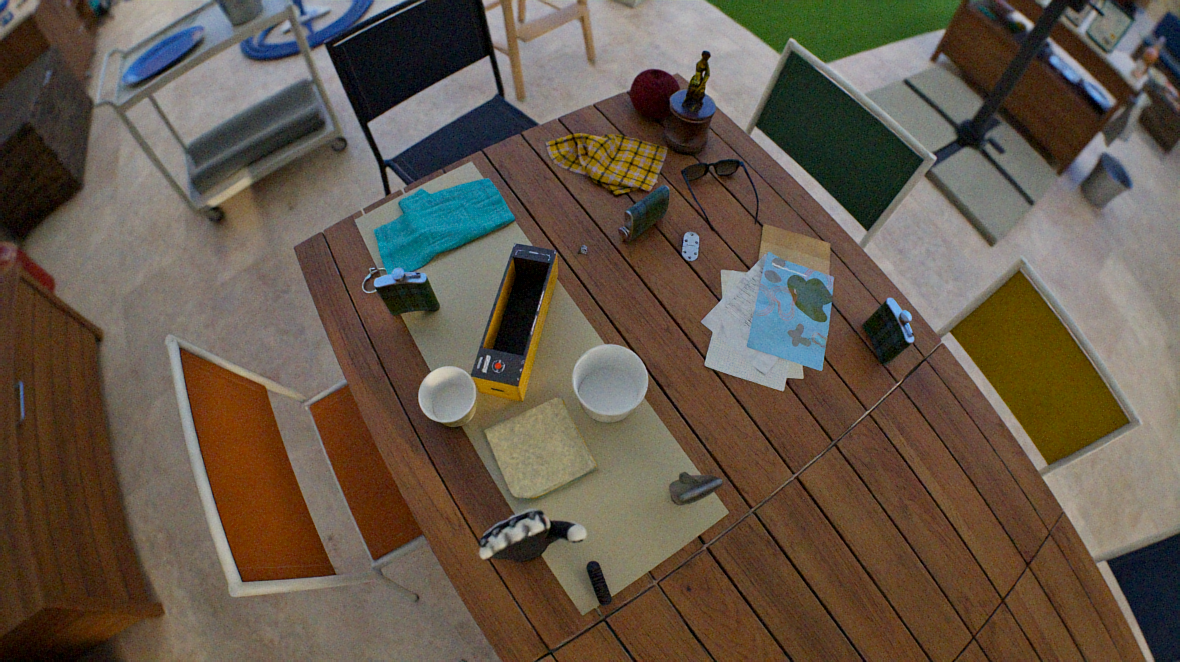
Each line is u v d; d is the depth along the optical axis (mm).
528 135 1119
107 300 1681
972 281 1970
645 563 760
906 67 2636
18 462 856
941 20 3041
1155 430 1713
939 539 790
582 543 768
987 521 805
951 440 871
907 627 728
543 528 564
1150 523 1514
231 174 1833
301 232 1868
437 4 1265
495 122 1554
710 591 748
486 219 1003
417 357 882
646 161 1095
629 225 947
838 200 1315
